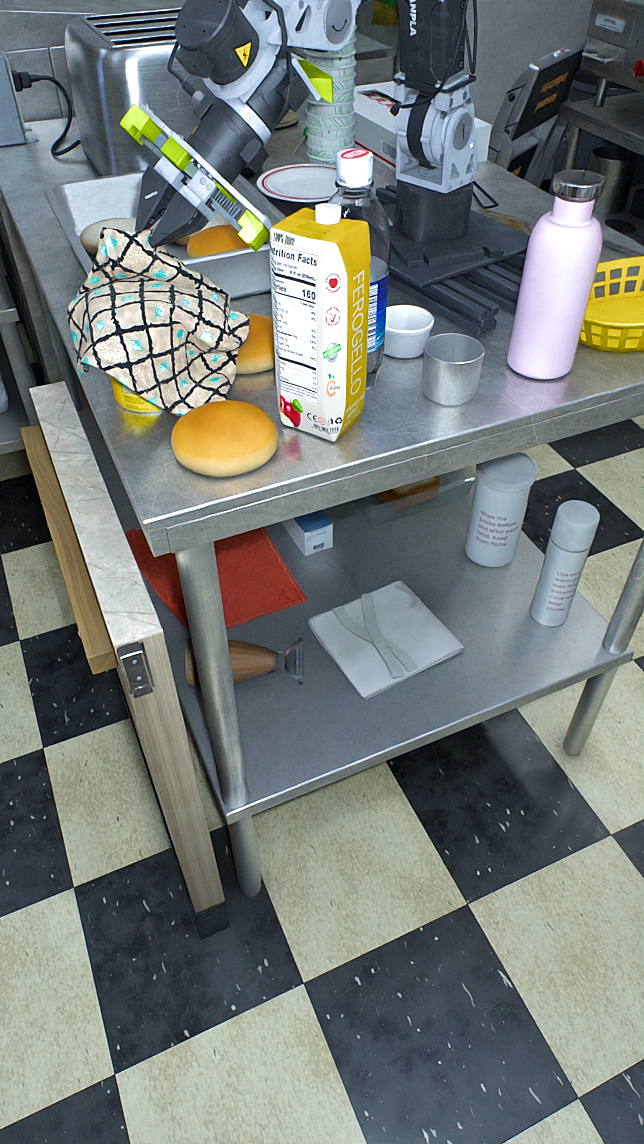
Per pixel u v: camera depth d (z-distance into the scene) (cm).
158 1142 108.8
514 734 155.7
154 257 72.8
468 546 144.8
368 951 126.6
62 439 98.6
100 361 70.1
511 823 142.3
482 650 130.2
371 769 150.3
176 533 68.5
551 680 125.8
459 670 127.3
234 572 143.4
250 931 128.9
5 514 204.3
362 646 129.6
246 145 70.7
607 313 91.9
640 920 129.9
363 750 116.7
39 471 100.3
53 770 150.4
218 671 88.0
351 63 117.8
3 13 137.6
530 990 122.4
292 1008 120.7
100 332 70.5
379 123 128.1
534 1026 118.8
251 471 71.1
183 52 63.9
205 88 114.4
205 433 70.2
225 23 61.9
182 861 108.5
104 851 138.8
